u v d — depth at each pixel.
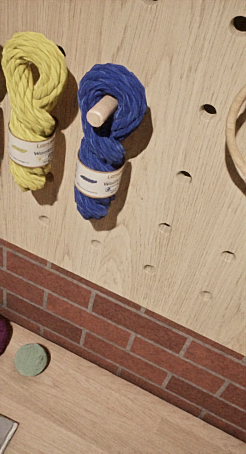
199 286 0.727
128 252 0.747
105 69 0.484
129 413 1.033
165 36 0.501
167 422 1.034
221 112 0.528
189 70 0.513
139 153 0.613
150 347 0.961
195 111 0.541
